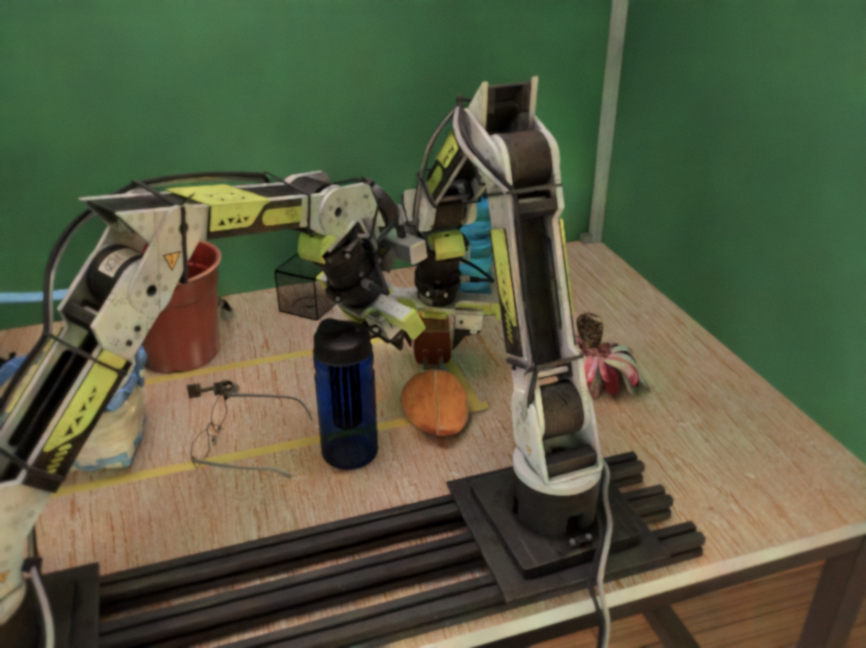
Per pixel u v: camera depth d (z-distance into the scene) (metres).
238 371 1.244
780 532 0.956
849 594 1.064
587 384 1.177
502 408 1.162
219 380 1.224
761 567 0.968
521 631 0.865
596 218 1.590
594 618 0.912
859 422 1.052
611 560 0.873
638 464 1.013
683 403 1.169
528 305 0.808
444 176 0.956
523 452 0.883
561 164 1.530
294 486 1.026
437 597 0.842
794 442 1.094
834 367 1.078
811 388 1.126
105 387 0.743
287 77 1.296
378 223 0.989
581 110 1.488
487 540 0.898
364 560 0.882
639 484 1.026
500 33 1.370
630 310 1.394
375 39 1.310
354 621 0.820
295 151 1.358
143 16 1.190
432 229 1.066
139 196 0.779
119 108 1.240
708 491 1.015
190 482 1.033
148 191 0.769
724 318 1.285
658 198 1.405
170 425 1.132
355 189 0.936
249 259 1.426
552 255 0.873
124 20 1.185
